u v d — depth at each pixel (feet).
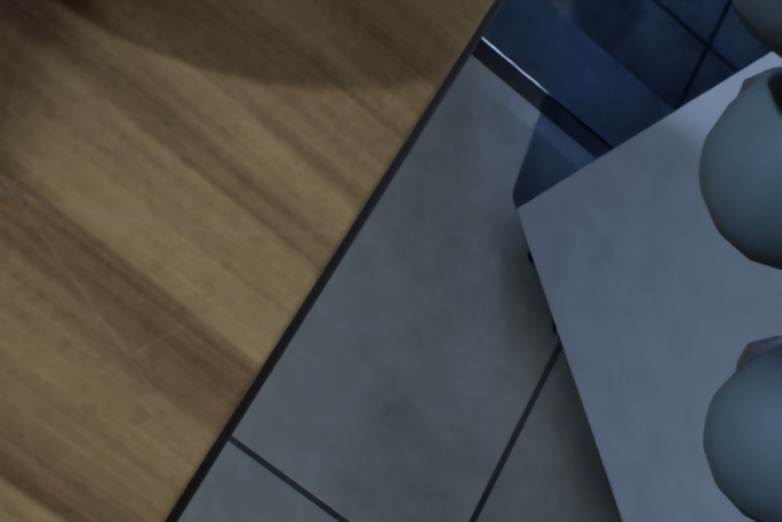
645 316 3.662
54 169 0.943
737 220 0.391
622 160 3.627
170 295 0.955
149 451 0.918
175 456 0.925
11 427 0.883
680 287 3.538
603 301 3.787
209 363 0.954
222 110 1.012
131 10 1.002
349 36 1.079
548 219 3.913
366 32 1.087
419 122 1.096
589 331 3.856
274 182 1.015
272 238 1.001
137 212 0.961
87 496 0.892
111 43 0.988
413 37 1.106
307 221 1.018
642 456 3.771
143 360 0.934
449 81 1.122
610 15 4.476
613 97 4.377
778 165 0.379
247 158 1.010
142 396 0.927
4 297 0.904
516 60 4.247
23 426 0.887
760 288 3.321
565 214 3.850
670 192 3.506
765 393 0.409
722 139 0.394
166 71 1.001
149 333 0.941
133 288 0.945
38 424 0.891
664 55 4.532
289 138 1.030
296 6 1.065
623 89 4.405
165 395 0.934
